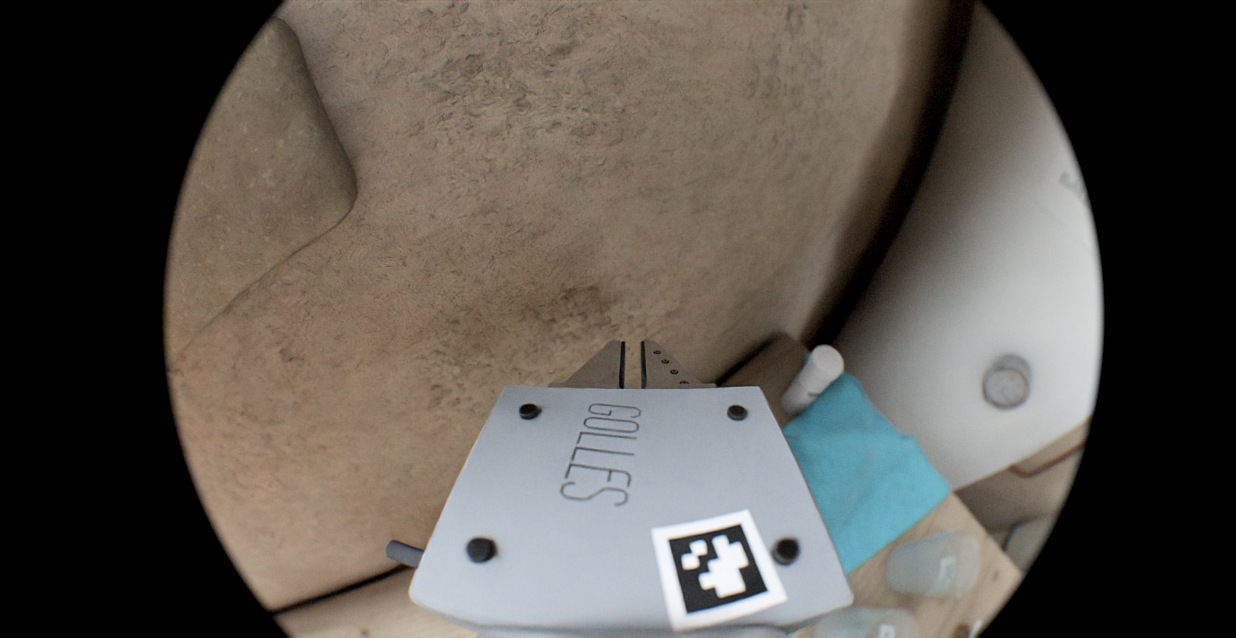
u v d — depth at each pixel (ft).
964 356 0.912
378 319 0.342
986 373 0.808
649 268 0.592
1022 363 0.614
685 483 0.218
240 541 0.246
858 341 1.770
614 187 0.451
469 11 0.192
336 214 0.203
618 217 0.497
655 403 0.305
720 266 0.701
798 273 1.182
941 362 1.049
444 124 0.258
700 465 0.233
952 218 0.909
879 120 0.819
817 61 0.437
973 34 0.489
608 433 0.267
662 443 0.256
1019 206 0.536
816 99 0.521
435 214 0.315
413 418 0.474
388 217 0.278
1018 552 0.975
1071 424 0.456
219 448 0.192
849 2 0.348
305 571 0.439
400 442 0.486
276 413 0.273
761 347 1.350
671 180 0.498
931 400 1.126
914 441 0.874
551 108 0.316
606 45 0.281
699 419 0.283
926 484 0.763
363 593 0.585
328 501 0.420
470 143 0.289
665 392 0.320
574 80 0.301
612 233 0.513
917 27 0.561
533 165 0.354
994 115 0.531
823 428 0.997
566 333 0.578
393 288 0.334
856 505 0.774
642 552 0.167
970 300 0.854
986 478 1.923
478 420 0.567
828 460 0.806
